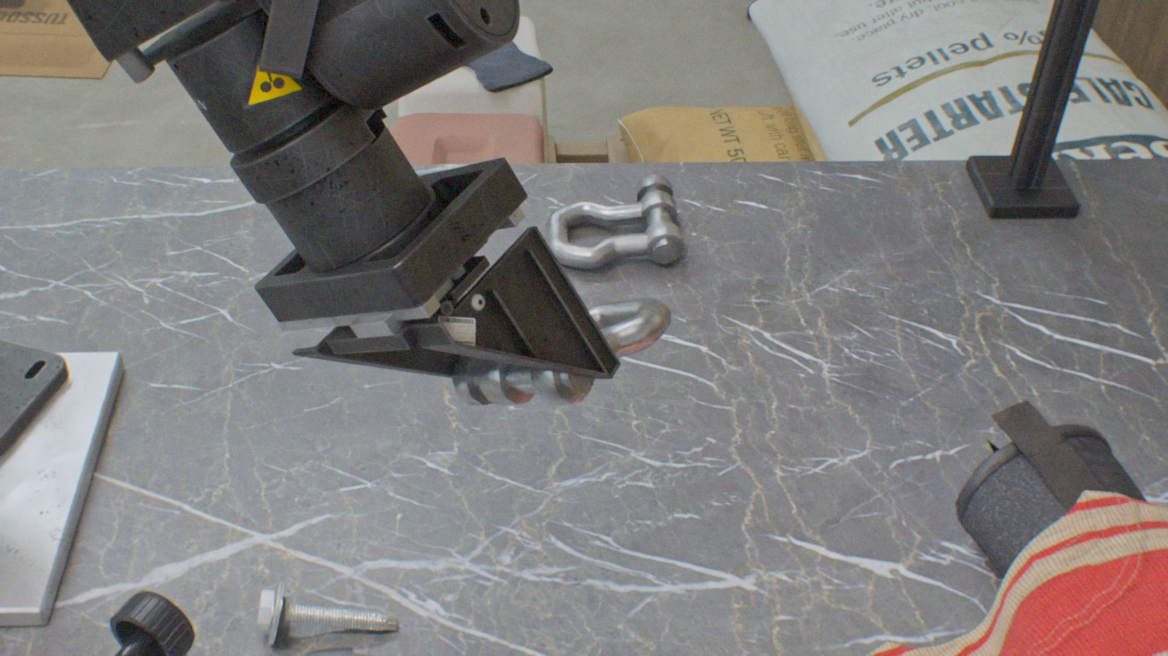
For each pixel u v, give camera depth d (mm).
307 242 509
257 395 774
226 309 832
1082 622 581
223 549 688
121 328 818
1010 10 1754
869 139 1654
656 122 2134
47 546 673
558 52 2748
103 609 660
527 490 719
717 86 2648
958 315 828
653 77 2673
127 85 2650
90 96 2619
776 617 656
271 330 817
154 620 612
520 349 528
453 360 599
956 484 722
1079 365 793
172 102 2602
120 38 462
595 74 2682
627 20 2850
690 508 709
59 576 670
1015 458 656
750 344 807
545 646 644
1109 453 670
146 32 458
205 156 2462
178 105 2594
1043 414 763
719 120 2079
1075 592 596
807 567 680
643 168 948
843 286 849
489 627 652
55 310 831
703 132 2048
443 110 1932
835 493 717
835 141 1708
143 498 715
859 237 887
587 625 653
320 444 745
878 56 1743
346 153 492
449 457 737
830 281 853
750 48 2760
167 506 710
